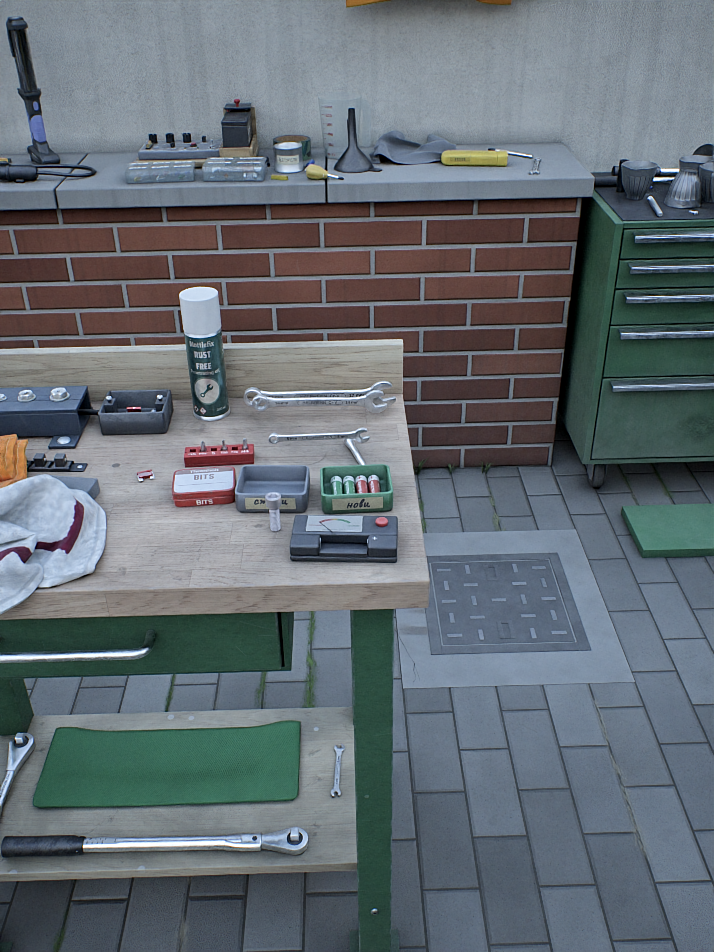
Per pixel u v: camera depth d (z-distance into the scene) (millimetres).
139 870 1392
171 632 1071
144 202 2234
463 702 1922
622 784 1740
